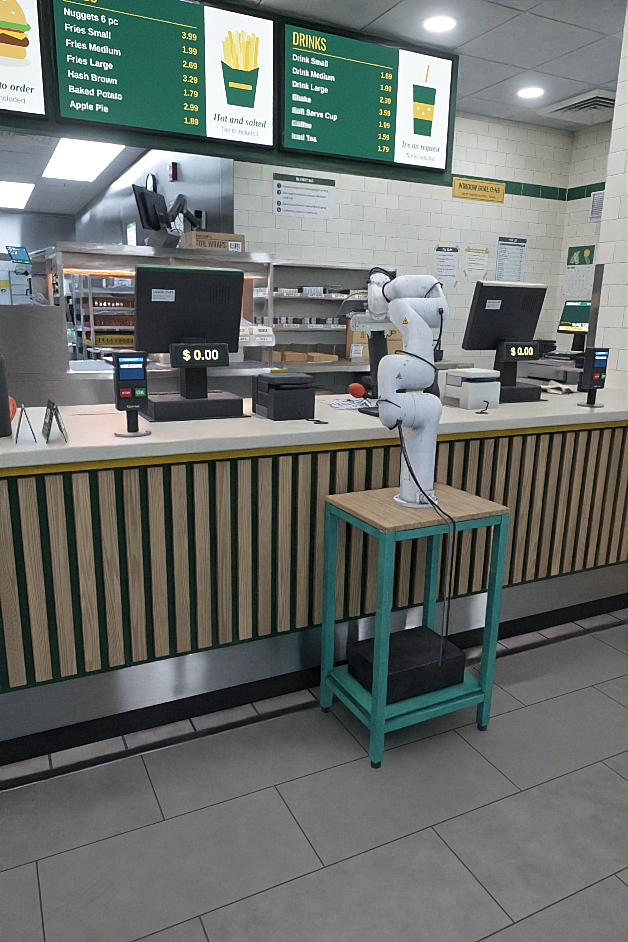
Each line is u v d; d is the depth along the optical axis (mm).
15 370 3371
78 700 1856
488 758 1927
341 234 4836
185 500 1845
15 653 1735
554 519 2532
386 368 1807
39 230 10994
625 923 1412
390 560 1722
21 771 1834
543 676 2370
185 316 2098
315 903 1444
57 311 3394
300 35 3462
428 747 1970
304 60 3500
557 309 5868
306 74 3522
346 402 2479
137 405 1808
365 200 4857
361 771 1862
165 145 3344
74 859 1546
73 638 1794
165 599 1887
